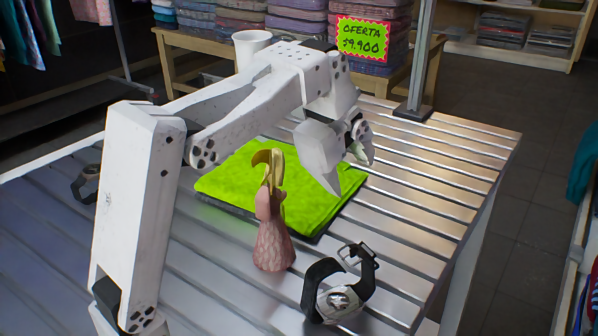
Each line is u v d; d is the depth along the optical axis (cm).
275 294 46.4
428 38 75.0
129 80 277.4
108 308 27.5
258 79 32.4
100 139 75.8
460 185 62.6
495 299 143.3
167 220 26.5
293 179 59.9
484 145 72.4
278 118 31.0
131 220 25.6
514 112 266.0
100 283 28.9
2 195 63.3
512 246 164.8
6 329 42.2
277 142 71.4
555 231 171.9
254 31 89.1
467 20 377.9
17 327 42.4
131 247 25.8
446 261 50.5
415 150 71.2
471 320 136.3
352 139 41.6
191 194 62.5
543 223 176.1
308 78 31.4
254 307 44.2
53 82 267.1
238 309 44.6
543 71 327.2
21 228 55.1
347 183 61.0
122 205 26.2
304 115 39.3
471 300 143.0
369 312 44.6
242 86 31.4
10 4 194.5
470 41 360.9
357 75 193.7
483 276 151.9
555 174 206.9
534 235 170.0
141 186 24.6
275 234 46.7
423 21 73.4
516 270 154.2
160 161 24.5
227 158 65.0
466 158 68.9
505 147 72.0
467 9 374.0
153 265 27.0
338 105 35.7
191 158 26.2
